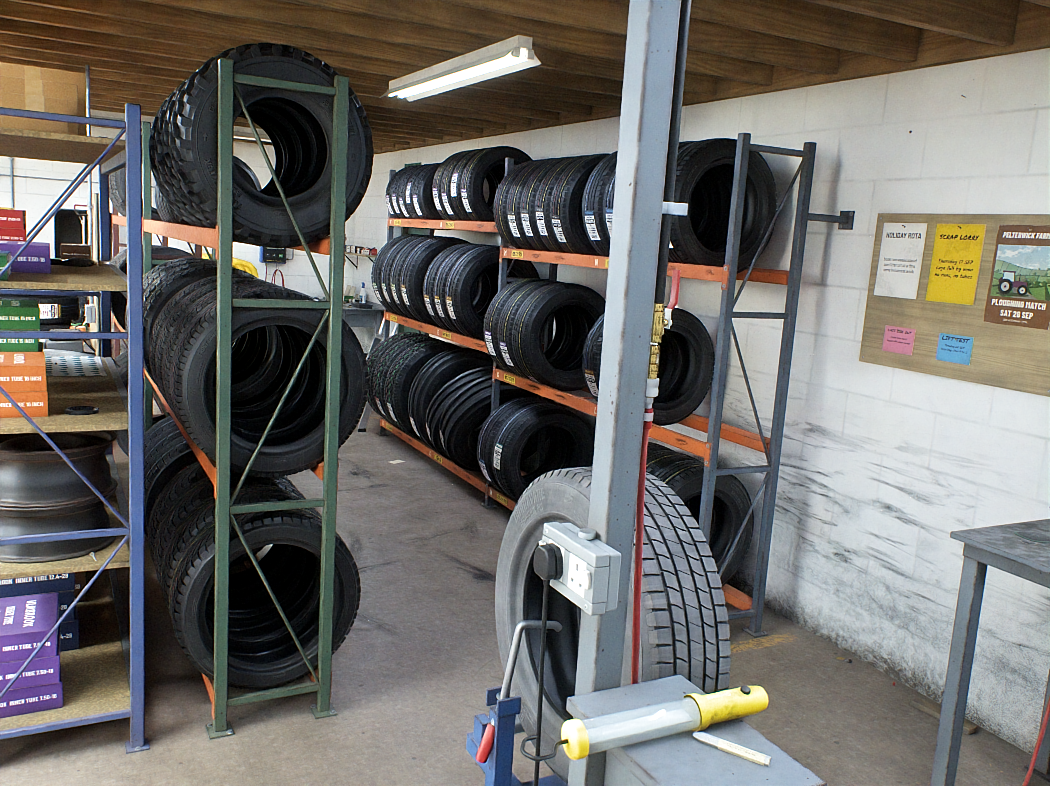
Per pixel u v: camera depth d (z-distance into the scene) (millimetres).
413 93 4731
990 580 3401
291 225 2926
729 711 1234
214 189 2799
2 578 2717
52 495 2813
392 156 9084
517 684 1961
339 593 3245
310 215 2947
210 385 2913
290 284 10048
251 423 3369
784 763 1168
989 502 3397
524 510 1935
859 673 3822
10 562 2797
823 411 4108
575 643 2113
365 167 3002
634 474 1287
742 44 3680
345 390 3114
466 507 5768
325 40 4108
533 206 4996
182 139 2743
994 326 3351
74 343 4877
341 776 2873
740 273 4155
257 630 3566
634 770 1151
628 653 1590
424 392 6335
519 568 1992
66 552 2865
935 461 3598
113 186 5576
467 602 4284
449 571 4661
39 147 2994
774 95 4342
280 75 2820
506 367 5492
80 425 2739
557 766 1807
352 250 9787
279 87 2795
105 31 4065
